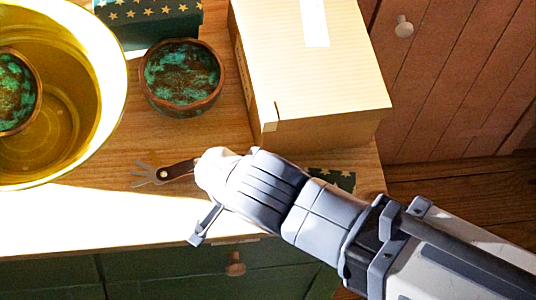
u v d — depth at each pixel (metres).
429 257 0.631
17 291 1.214
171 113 1.153
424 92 1.741
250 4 1.145
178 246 1.134
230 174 0.796
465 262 0.623
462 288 0.613
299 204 0.707
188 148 1.152
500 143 2.040
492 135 1.989
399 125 1.864
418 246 0.642
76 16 1.102
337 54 1.117
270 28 1.127
